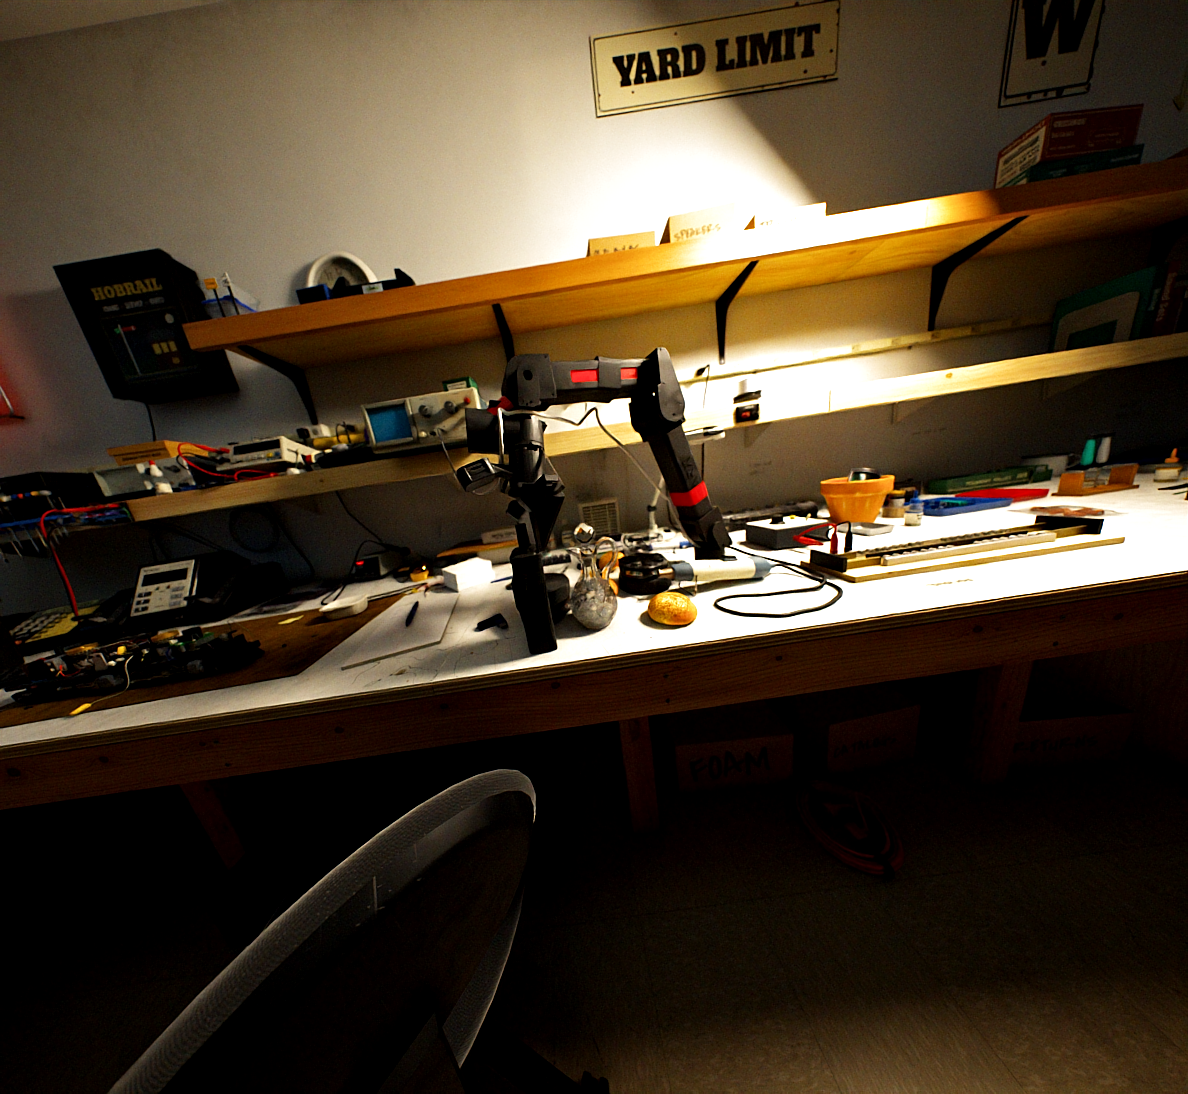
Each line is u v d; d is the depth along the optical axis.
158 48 0.769
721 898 0.667
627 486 1.048
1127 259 0.923
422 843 0.216
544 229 0.874
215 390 0.929
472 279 0.684
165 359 0.872
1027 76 0.815
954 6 0.783
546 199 0.858
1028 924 0.570
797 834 0.757
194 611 0.739
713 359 0.962
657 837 0.797
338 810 0.848
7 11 0.721
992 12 0.787
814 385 0.986
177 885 0.861
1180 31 0.804
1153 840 0.653
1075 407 1.020
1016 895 0.607
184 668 0.436
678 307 0.922
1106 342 0.812
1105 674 0.853
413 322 0.792
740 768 0.863
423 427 0.635
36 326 0.902
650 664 0.347
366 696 0.347
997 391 1.002
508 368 0.341
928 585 0.388
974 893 0.618
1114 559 0.381
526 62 0.790
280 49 0.774
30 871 0.742
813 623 0.344
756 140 0.838
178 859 0.932
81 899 0.800
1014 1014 0.486
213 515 1.041
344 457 0.725
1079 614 0.344
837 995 0.528
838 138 0.840
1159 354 0.704
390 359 0.942
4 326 0.900
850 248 0.769
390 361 0.944
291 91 0.793
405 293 0.687
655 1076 0.482
